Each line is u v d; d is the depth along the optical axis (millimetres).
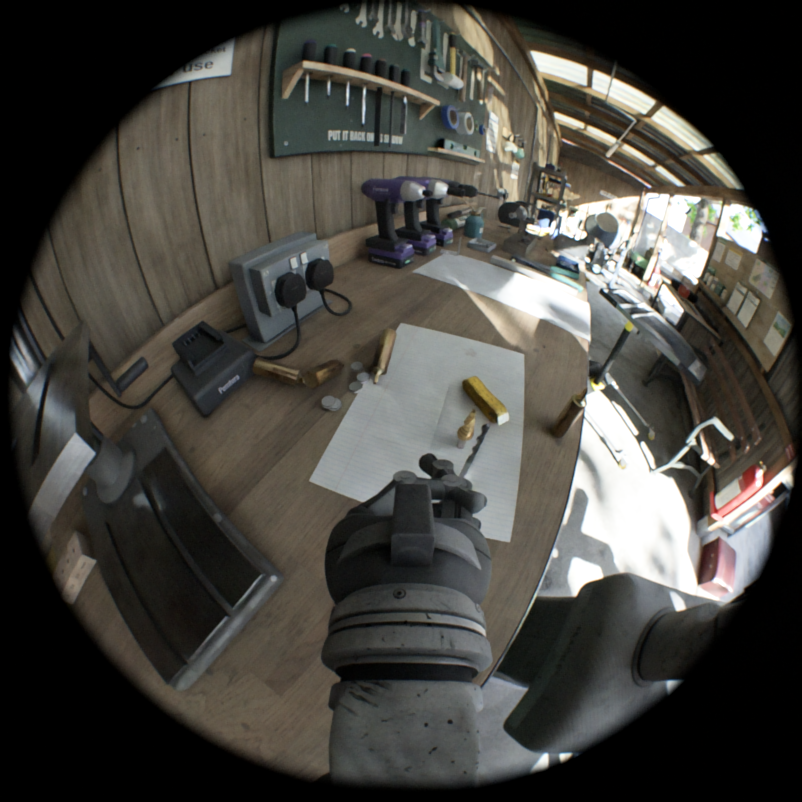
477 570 95
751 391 705
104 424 275
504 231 1161
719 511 675
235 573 186
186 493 231
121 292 251
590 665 141
